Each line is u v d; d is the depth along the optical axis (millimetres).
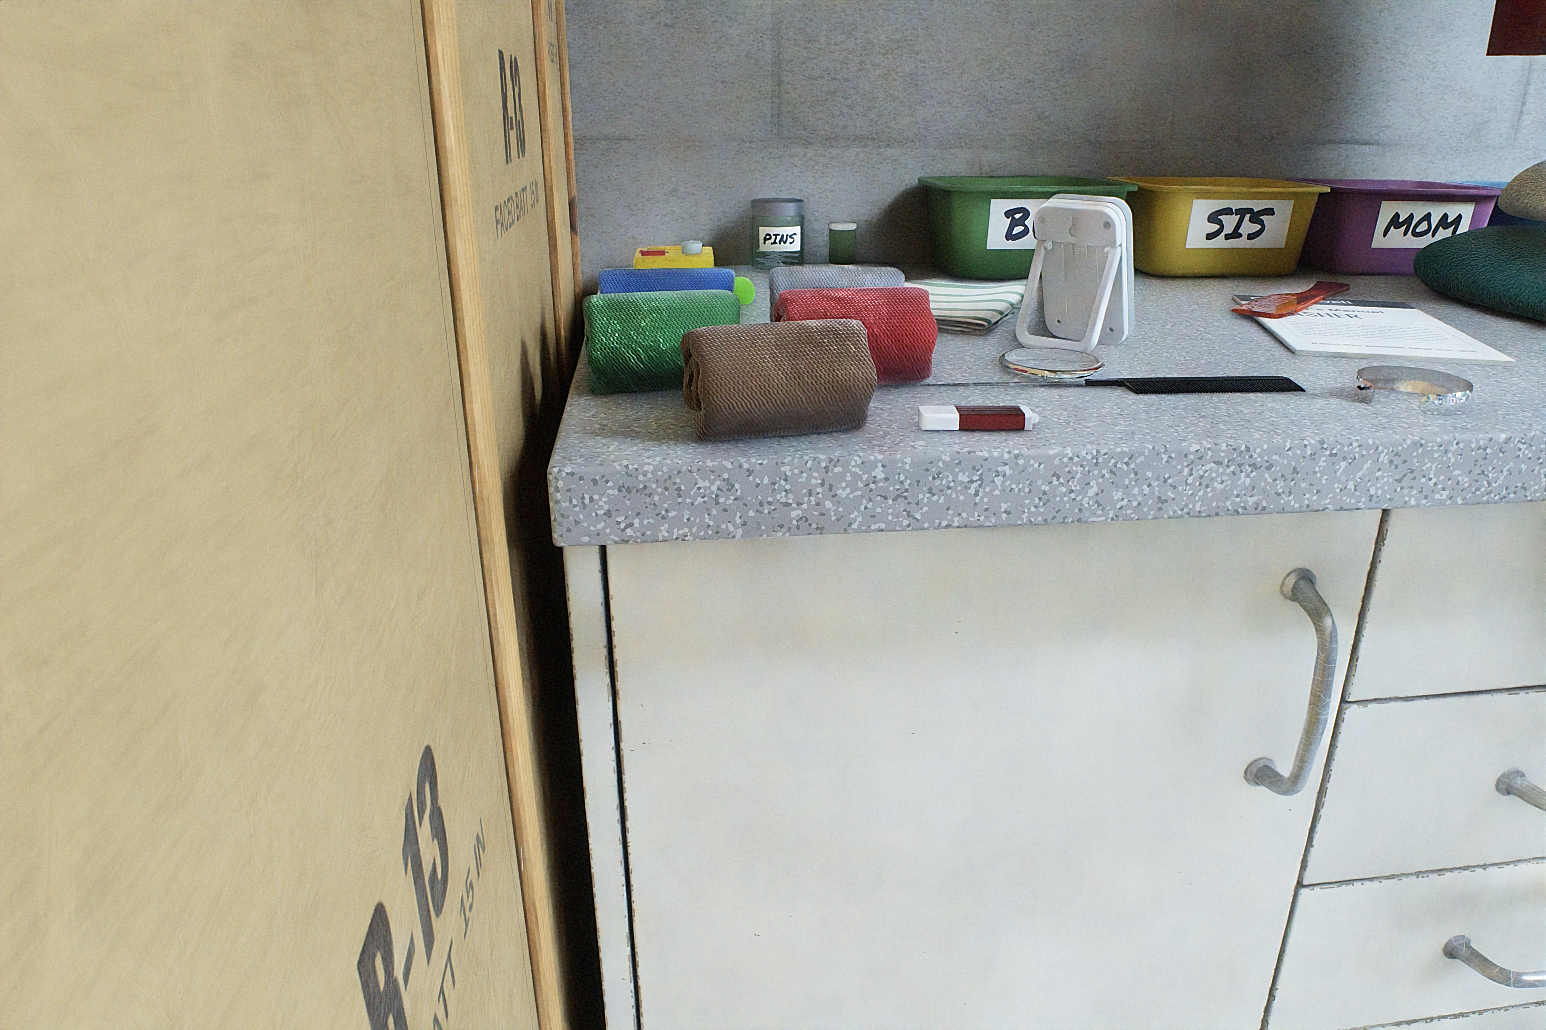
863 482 500
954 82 1031
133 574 157
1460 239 919
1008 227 960
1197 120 1071
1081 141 1069
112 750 149
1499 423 551
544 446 697
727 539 546
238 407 196
